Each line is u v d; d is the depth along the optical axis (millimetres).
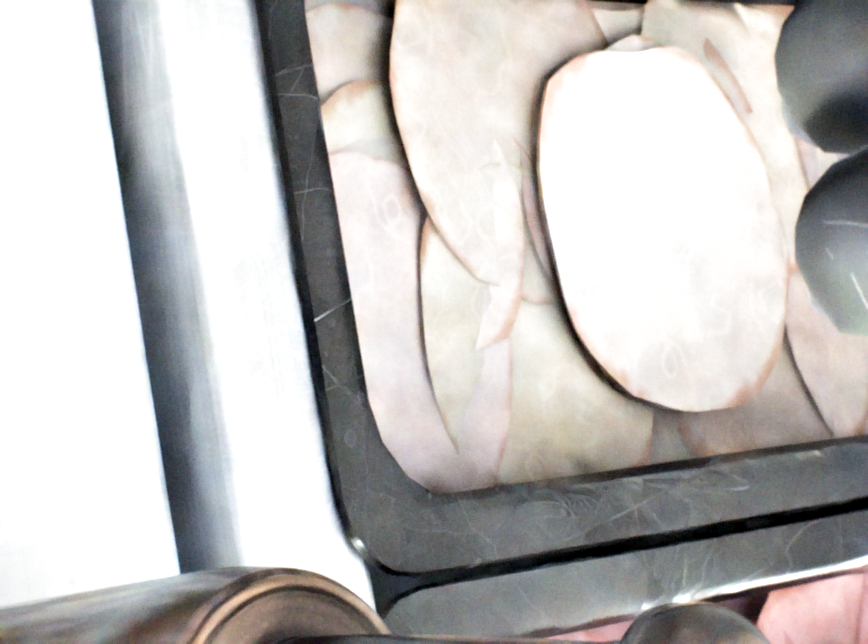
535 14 641
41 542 479
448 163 605
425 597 521
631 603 566
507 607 537
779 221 691
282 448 506
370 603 515
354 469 515
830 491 624
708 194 666
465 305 600
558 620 550
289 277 517
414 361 585
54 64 504
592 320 624
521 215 617
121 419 498
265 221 515
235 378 502
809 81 171
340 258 524
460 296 599
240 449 499
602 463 623
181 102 506
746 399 660
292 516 505
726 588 591
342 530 513
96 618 376
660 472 610
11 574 472
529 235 621
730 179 674
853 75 169
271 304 512
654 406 652
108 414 496
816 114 172
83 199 502
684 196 658
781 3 713
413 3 607
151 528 497
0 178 489
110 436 495
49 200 496
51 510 482
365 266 581
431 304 591
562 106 632
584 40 653
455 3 620
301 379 514
